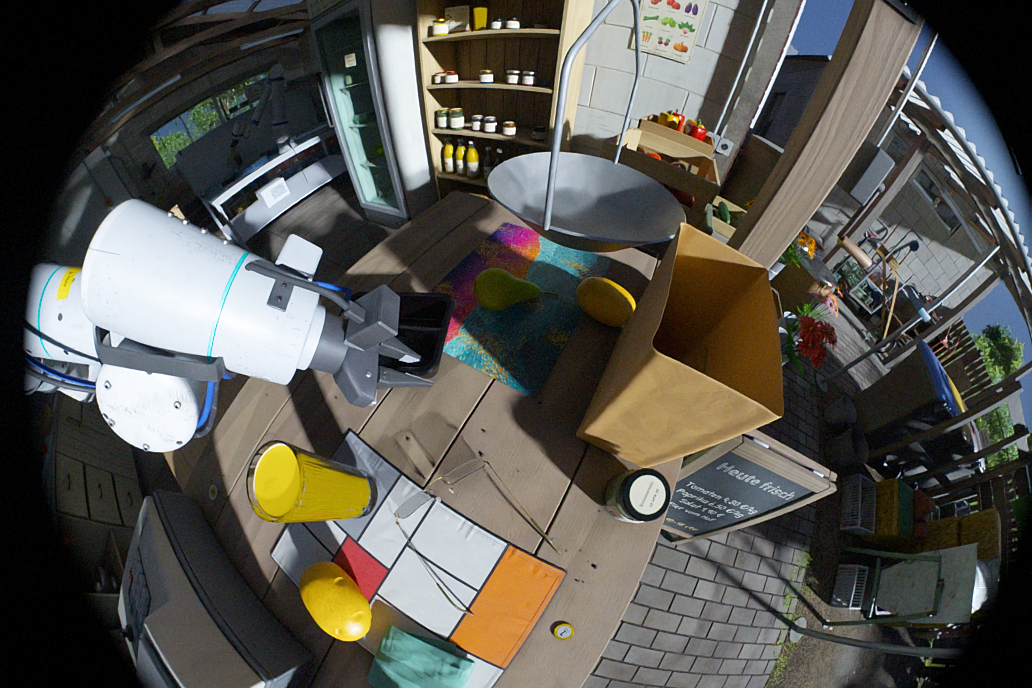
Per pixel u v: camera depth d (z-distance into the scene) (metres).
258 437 0.275
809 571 0.855
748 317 0.222
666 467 0.323
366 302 0.196
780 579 0.861
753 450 0.466
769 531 1.010
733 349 0.232
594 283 0.392
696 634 0.758
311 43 1.910
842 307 2.229
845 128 0.158
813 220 2.538
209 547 0.151
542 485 0.303
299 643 0.143
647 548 0.269
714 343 0.283
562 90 0.135
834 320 2.033
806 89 1.401
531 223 0.268
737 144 0.885
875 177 0.173
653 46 0.688
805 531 0.989
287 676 0.090
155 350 0.074
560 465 0.316
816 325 0.511
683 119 0.766
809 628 0.651
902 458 0.952
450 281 0.447
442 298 0.351
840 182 0.245
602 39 0.747
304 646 0.146
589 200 0.396
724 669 0.626
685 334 0.337
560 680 0.179
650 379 0.167
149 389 0.069
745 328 0.222
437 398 0.344
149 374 0.068
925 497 0.594
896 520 0.662
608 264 0.506
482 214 0.564
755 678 0.552
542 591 0.237
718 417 0.162
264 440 0.275
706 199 0.487
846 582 0.694
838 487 1.118
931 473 0.611
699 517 0.754
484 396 0.353
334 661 0.148
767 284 0.202
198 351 0.098
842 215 2.163
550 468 0.314
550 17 0.689
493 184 0.306
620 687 0.632
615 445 0.294
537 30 0.639
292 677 0.097
